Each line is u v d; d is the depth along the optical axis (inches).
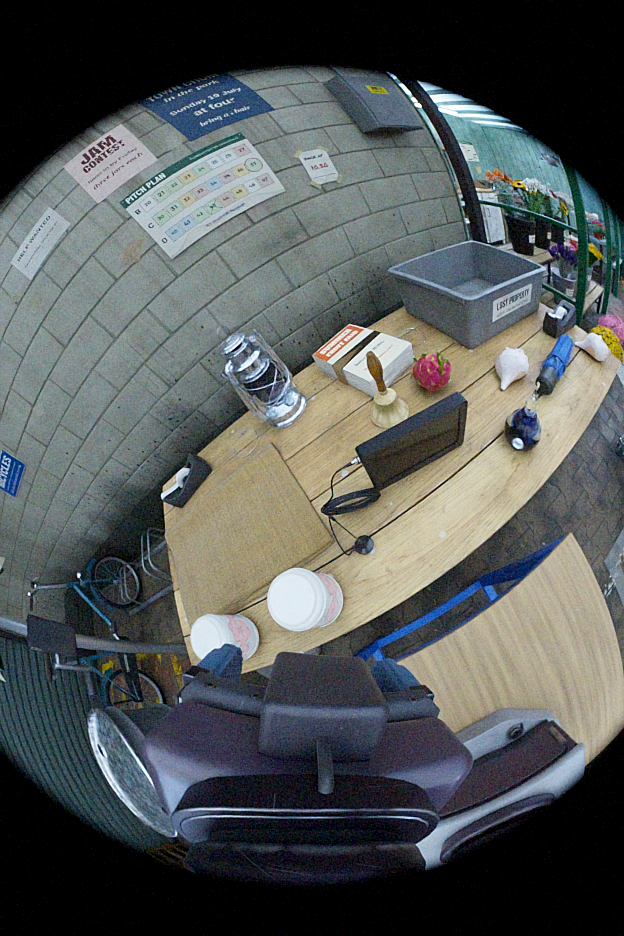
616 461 24.09
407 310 23.58
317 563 17.18
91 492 52.49
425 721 2.01
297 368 55.15
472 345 17.88
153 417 48.54
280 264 36.27
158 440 52.90
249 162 17.86
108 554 67.41
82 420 39.72
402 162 20.36
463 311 15.34
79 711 41.76
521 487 12.55
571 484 30.42
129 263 24.77
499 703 6.96
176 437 54.66
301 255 35.96
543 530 31.27
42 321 21.77
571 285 23.20
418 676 10.17
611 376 9.43
